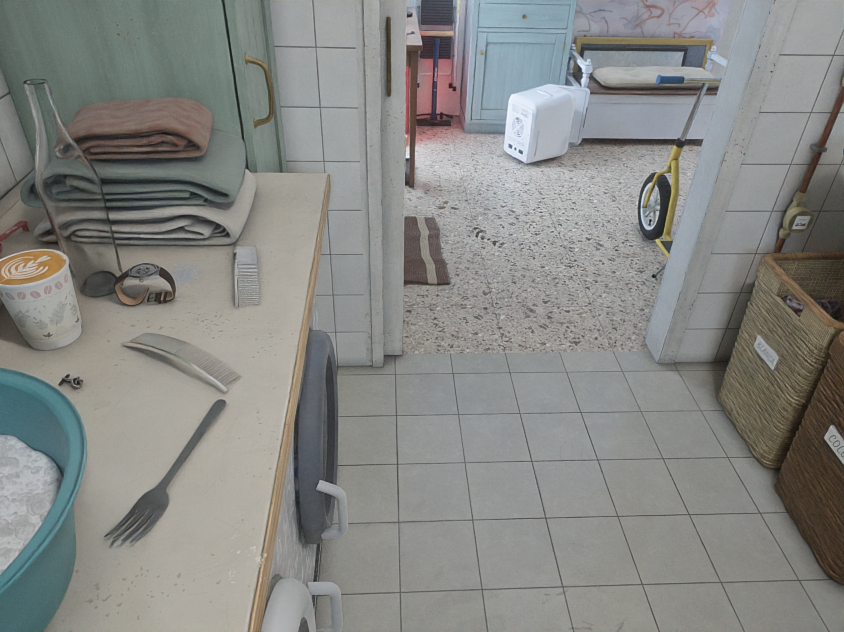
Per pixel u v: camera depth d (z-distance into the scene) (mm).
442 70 4241
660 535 1702
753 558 1656
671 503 1788
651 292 2665
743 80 1732
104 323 900
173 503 658
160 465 698
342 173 1802
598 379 2205
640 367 2265
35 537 477
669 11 4079
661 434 2002
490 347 2330
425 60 4198
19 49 1189
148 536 626
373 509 1738
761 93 1729
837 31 1655
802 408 1735
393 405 2068
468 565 1610
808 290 1924
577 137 3905
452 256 2854
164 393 789
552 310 2535
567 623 1498
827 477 1601
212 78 1236
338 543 1650
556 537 1685
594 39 4105
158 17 1170
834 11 1626
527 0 3656
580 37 4099
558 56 3846
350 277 2006
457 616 1502
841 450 1536
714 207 1925
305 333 922
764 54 1669
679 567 1627
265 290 981
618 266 2828
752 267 2071
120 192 1017
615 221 3183
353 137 1743
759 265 1859
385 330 2195
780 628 1508
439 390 2133
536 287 2668
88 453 709
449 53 4122
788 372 1740
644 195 3053
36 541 474
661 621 1510
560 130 3672
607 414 2067
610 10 4055
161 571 597
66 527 544
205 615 564
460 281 2687
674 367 2271
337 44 1601
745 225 1977
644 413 2076
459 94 4340
